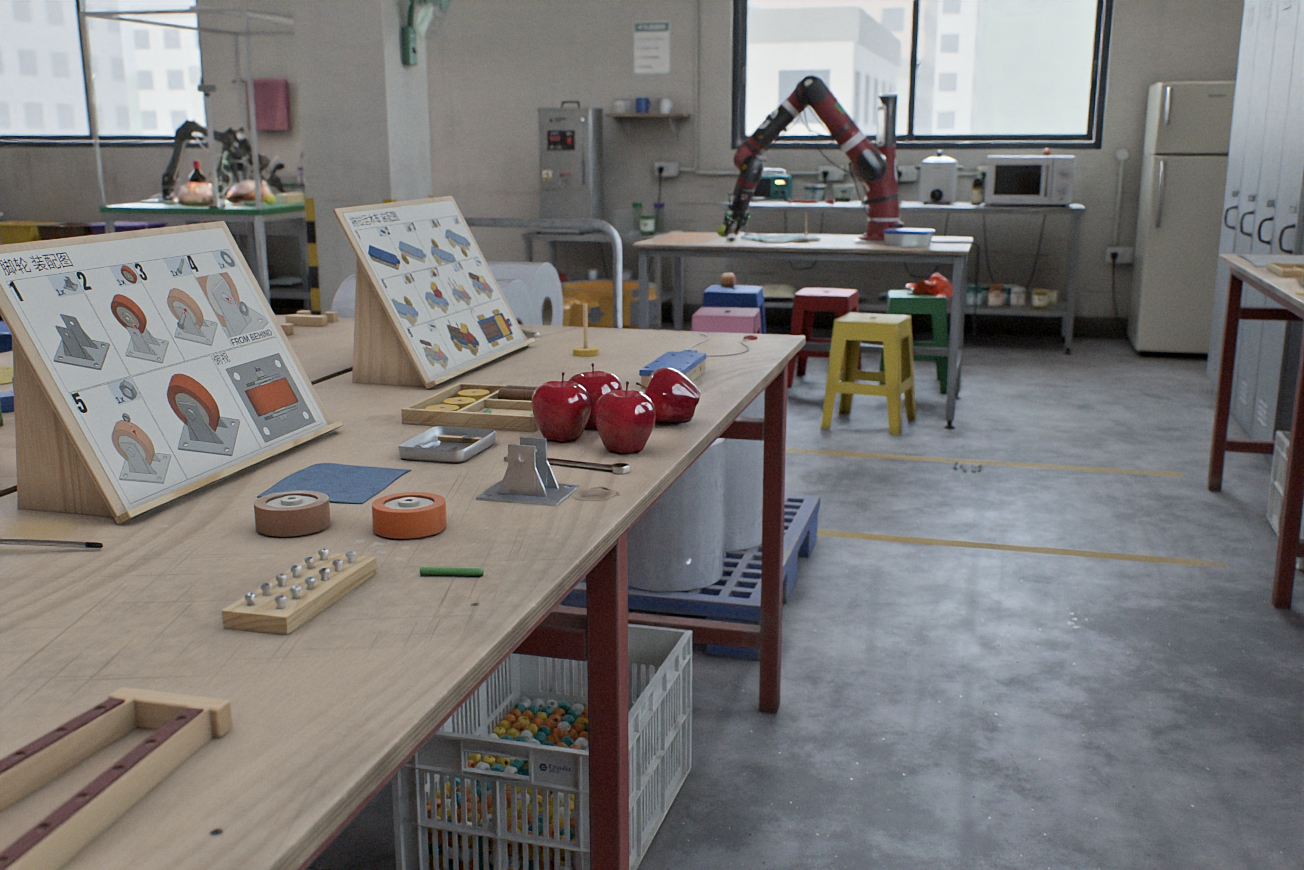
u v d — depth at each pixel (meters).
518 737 2.330
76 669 0.978
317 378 2.141
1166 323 6.886
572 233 7.894
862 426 5.361
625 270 7.935
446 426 1.706
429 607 1.103
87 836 0.737
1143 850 2.195
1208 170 6.668
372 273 2.033
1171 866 2.148
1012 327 7.753
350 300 3.181
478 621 1.071
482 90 8.306
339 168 6.684
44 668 0.981
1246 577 3.537
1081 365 6.756
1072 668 2.937
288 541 1.283
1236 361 5.338
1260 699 2.778
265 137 8.789
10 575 1.187
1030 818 2.296
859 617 3.246
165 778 0.813
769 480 2.598
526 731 2.353
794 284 8.047
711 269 8.167
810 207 7.268
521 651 1.524
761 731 2.628
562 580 1.179
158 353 1.498
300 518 1.291
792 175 7.901
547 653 1.515
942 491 4.386
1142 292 6.887
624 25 7.970
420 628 1.057
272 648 1.017
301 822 0.760
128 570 1.200
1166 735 2.612
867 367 6.714
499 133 8.340
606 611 1.482
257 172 6.505
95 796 0.746
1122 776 2.446
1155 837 2.235
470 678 0.979
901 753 2.535
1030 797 2.368
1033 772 2.460
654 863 2.155
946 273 7.787
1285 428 4.542
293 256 8.935
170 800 0.786
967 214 7.678
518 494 1.434
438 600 1.120
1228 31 7.101
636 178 8.165
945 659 2.987
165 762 0.812
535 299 3.523
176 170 7.102
